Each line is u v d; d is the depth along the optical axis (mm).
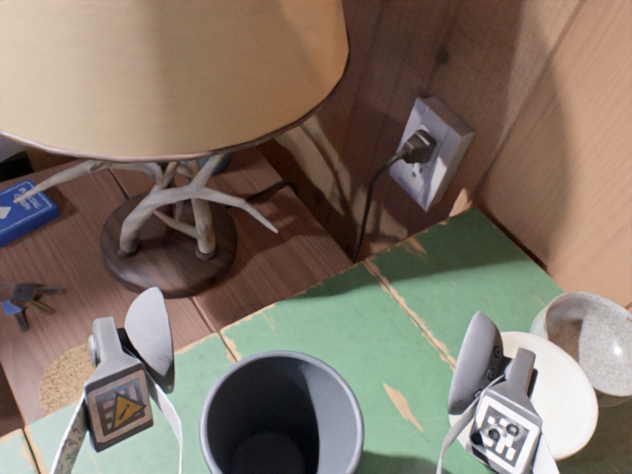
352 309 464
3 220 663
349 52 461
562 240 516
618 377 440
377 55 631
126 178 758
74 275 652
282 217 754
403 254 509
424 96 594
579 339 464
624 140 430
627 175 439
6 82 330
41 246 671
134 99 331
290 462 376
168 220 633
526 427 160
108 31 308
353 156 751
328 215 874
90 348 187
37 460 359
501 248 531
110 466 362
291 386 341
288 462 376
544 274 518
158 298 191
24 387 563
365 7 616
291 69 373
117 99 330
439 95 575
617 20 400
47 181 531
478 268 512
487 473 394
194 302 655
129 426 168
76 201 721
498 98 514
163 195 568
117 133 342
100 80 323
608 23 406
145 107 335
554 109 470
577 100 450
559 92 460
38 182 732
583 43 427
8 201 682
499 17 480
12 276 640
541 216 526
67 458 145
